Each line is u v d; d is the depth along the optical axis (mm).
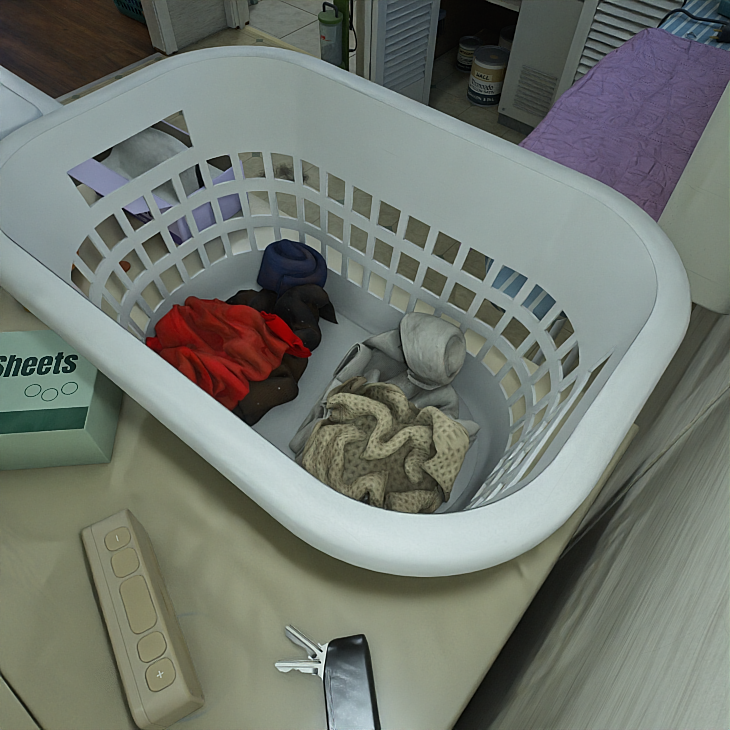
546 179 417
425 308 645
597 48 1912
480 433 549
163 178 529
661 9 1736
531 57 2213
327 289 634
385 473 466
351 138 508
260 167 2285
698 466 334
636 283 377
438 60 2818
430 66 2386
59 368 509
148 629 390
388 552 254
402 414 481
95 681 423
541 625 510
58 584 463
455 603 460
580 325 430
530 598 464
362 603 459
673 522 304
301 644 437
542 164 423
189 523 495
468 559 256
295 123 537
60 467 523
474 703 599
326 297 574
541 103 2304
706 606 189
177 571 471
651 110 955
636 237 381
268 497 270
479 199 460
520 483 305
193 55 507
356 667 422
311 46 2875
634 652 227
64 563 473
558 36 2100
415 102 469
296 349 531
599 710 222
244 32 2948
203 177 560
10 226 399
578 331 431
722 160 442
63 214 463
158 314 579
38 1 3110
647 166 863
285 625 448
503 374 523
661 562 275
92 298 481
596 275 415
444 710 417
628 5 1777
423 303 649
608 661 252
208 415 292
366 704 409
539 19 2106
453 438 454
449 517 263
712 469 299
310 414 538
